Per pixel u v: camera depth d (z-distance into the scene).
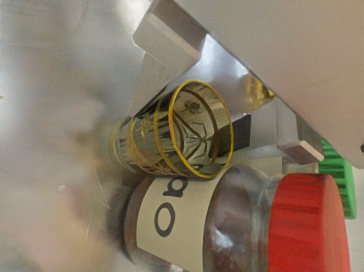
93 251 0.110
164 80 0.076
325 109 0.067
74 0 0.119
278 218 0.070
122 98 0.135
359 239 0.190
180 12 0.061
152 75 0.075
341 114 0.067
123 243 0.123
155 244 0.098
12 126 0.091
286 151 0.089
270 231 0.069
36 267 0.091
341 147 0.081
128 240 0.116
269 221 0.071
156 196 0.110
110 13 0.136
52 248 0.097
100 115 0.122
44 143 0.099
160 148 0.089
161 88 0.080
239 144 0.110
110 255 0.117
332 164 0.142
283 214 0.069
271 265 0.066
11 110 0.092
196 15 0.051
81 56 0.118
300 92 0.063
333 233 0.073
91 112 0.118
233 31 0.052
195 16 0.051
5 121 0.090
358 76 0.055
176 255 0.088
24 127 0.094
